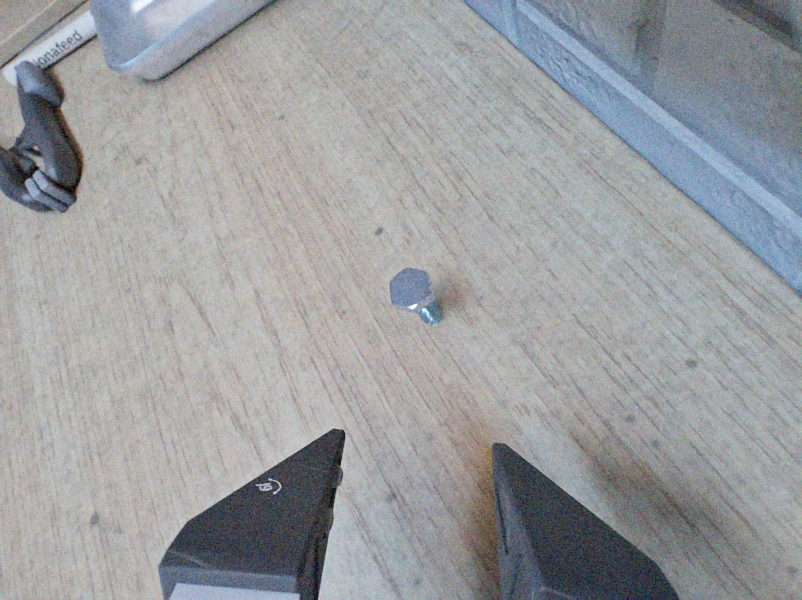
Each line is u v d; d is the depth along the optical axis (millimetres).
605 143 247
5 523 280
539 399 214
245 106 341
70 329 318
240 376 265
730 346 198
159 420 272
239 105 343
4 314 343
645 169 235
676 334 206
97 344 306
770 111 186
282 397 253
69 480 277
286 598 93
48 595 255
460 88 288
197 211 320
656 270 218
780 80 174
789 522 174
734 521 179
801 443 180
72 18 460
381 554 212
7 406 311
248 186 313
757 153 205
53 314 328
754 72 181
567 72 302
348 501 224
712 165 236
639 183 234
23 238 367
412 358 239
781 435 183
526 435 210
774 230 225
